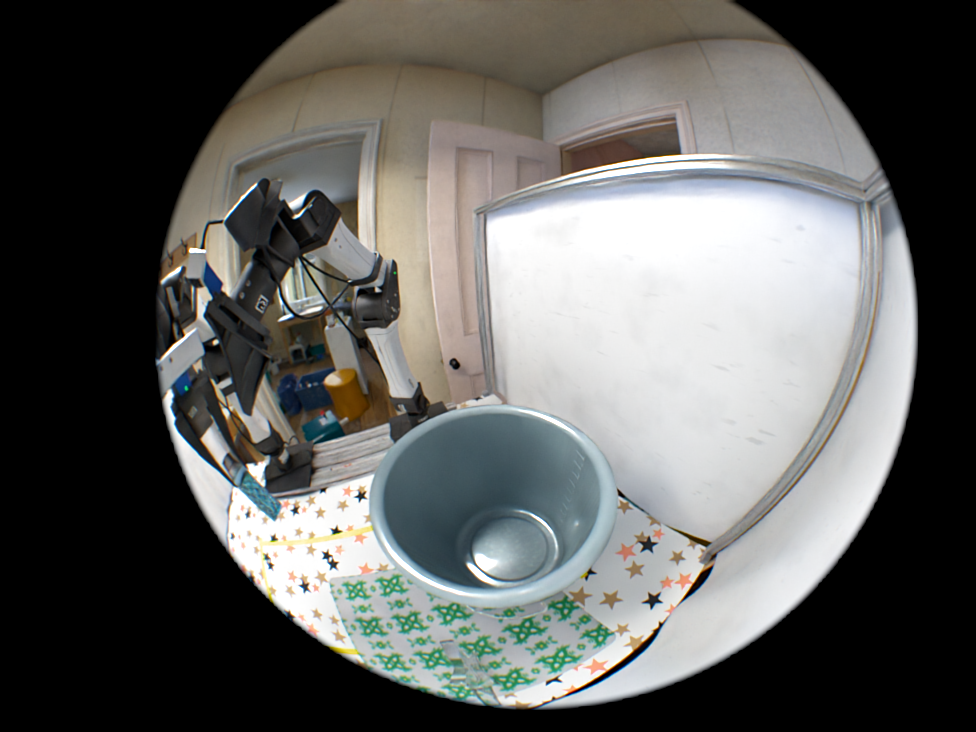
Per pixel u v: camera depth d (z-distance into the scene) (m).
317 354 2.847
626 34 0.400
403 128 0.746
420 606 0.151
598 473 0.226
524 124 1.134
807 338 0.140
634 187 0.286
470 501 0.359
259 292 0.119
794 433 0.150
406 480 0.238
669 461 0.317
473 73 0.790
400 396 0.487
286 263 0.152
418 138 0.817
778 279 0.160
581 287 0.417
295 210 0.154
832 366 0.108
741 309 0.207
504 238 0.567
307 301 2.836
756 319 0.192
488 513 0.382
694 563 0.209
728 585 0.083
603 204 0.339
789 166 0.092
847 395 0.073
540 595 0.097
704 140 0.574
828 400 0.109
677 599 0.146
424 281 1.090
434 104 0.776
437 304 1.027
